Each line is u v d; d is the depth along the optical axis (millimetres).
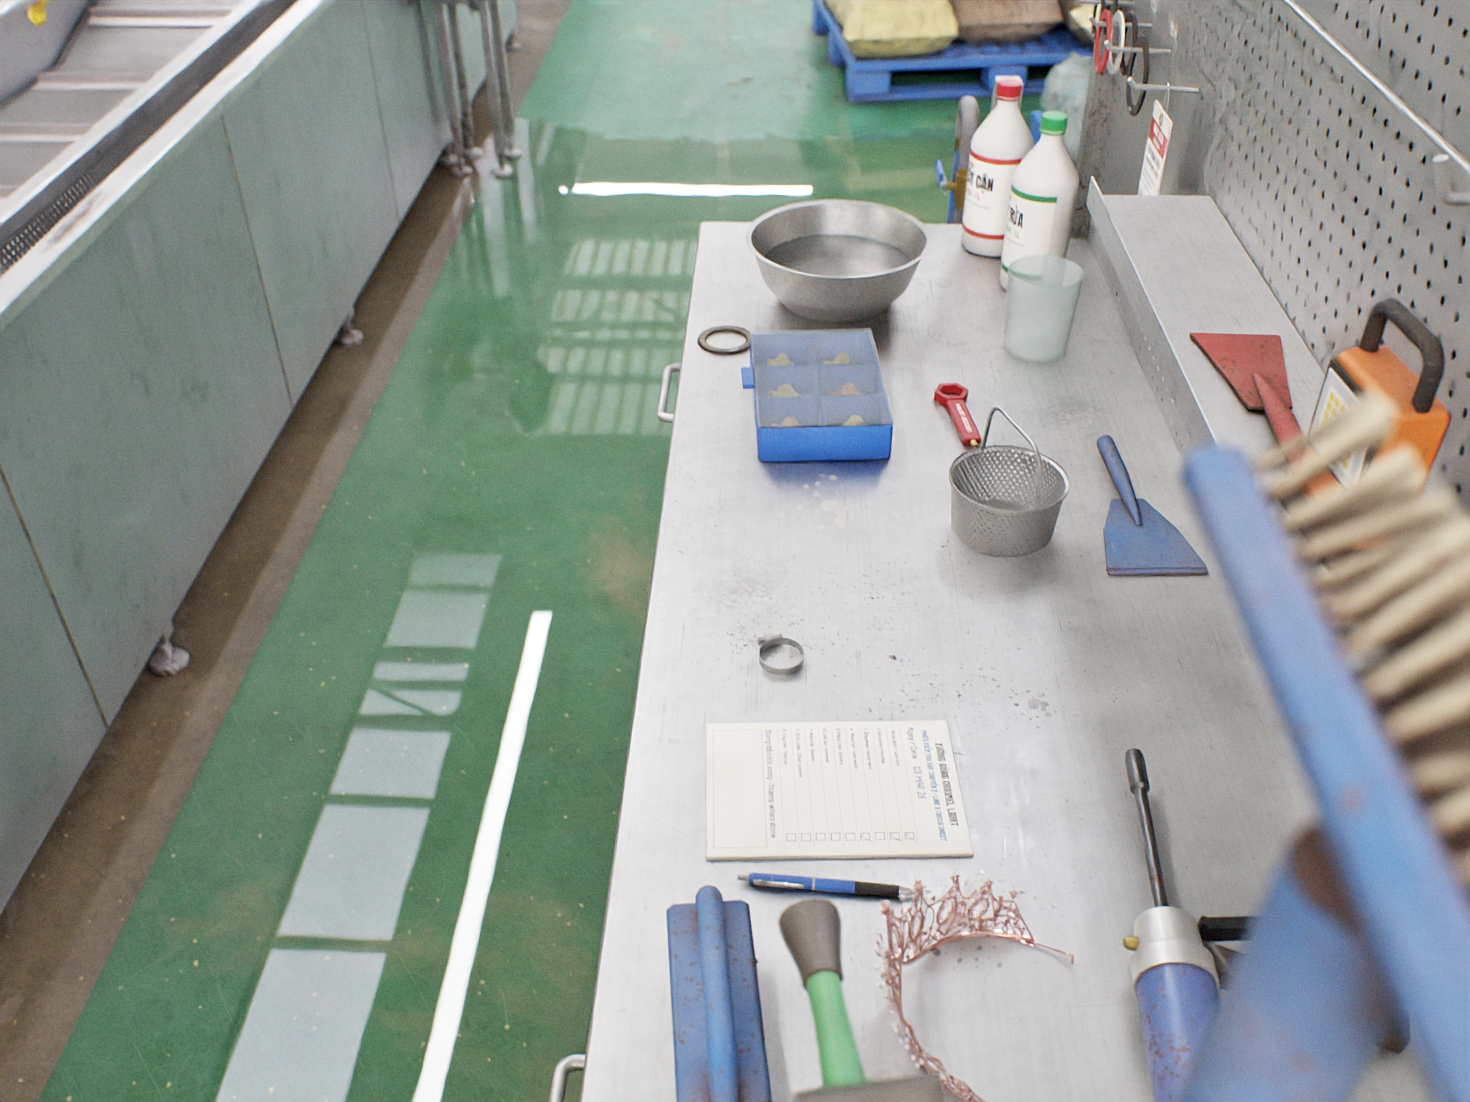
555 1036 1871
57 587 2064
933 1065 862
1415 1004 194
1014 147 1798
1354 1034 258
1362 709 236
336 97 3309
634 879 1019
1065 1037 908
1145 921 932
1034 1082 881
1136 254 1273
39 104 3638
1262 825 1055
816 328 1730
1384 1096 871
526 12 5983
